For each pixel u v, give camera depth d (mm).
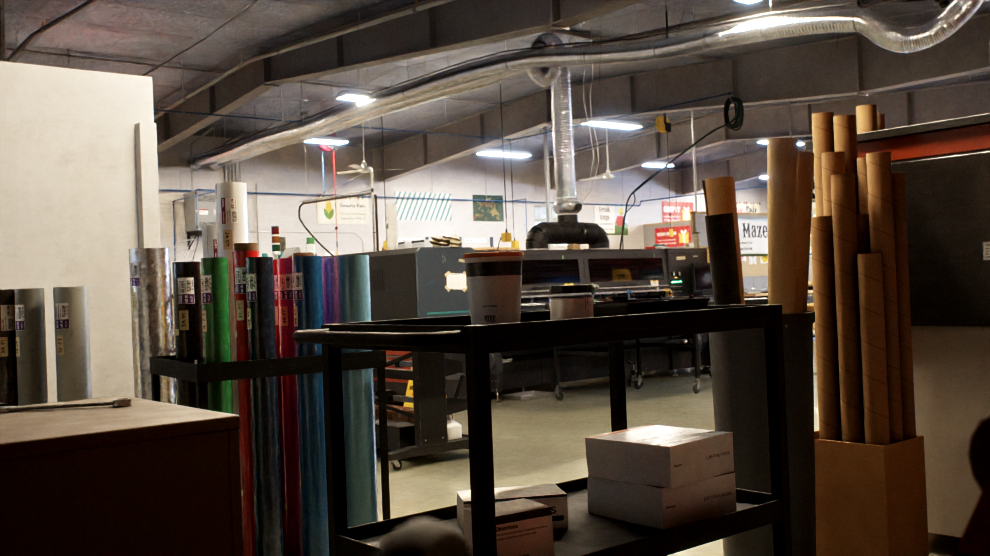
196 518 1354
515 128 17542
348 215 20257
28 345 3819
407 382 9728
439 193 21742
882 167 3735
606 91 15821
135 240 7092
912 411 3791
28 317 3821
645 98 15193
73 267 6816
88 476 1266
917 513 3770
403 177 21166
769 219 3523
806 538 3552
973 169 3841
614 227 25216
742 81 13816
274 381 3613
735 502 2272
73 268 6815
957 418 3961
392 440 6762
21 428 1340
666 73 14863
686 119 19402
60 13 11234
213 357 3495
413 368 6533
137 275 4197
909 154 4038
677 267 12093
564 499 2183
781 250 3497
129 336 7042
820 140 4028
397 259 6292
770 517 2228
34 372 3825
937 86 15541
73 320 3801
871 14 8629
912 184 4031
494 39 9895
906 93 16910
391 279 6349
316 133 15317
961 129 3873
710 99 14247
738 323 2178
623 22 11681
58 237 6760
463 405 6788
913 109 16905
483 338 1718
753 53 13553
